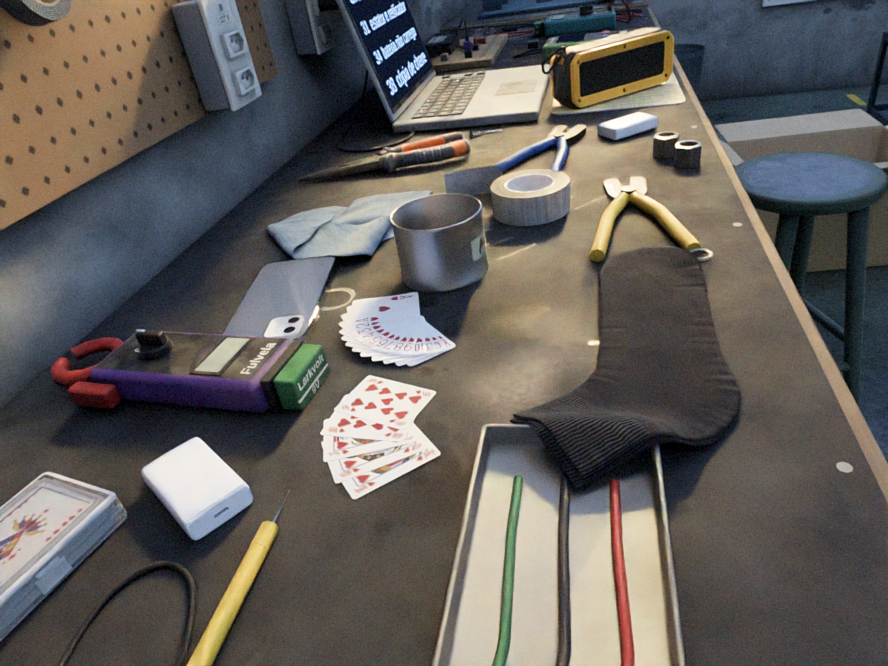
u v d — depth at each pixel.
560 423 0.362
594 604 0.289
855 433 0.362
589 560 0.309
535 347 0.469
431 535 0.338
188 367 0.460
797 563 0.295
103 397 0.460
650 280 0.517
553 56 0.973
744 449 0.358
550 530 0.327
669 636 0.271
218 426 0.443
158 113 0.669
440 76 1.255
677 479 0.347
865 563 0.290
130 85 0.629
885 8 3.530
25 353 0.533
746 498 0.330
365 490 0.371
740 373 0.413
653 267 0.535
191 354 0.474
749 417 0.378
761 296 0.484
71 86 0.558
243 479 0.395
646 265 0.539
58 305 0.566
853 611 0.273
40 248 0.548
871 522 0.308
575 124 0.922
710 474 0.346
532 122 0.961
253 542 0.339
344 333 0.511
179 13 0.686
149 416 0.465
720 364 0.417
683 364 0.420
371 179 0.843
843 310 1.937
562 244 0.604
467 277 0.558
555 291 0.533
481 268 0.568
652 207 0.619
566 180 0.655
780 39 3.704
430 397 0.435
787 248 1.319
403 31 1.130
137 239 0.664
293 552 0.342
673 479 0.347
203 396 0.450
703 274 0.515
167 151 0.712
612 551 0.306
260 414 0.448
